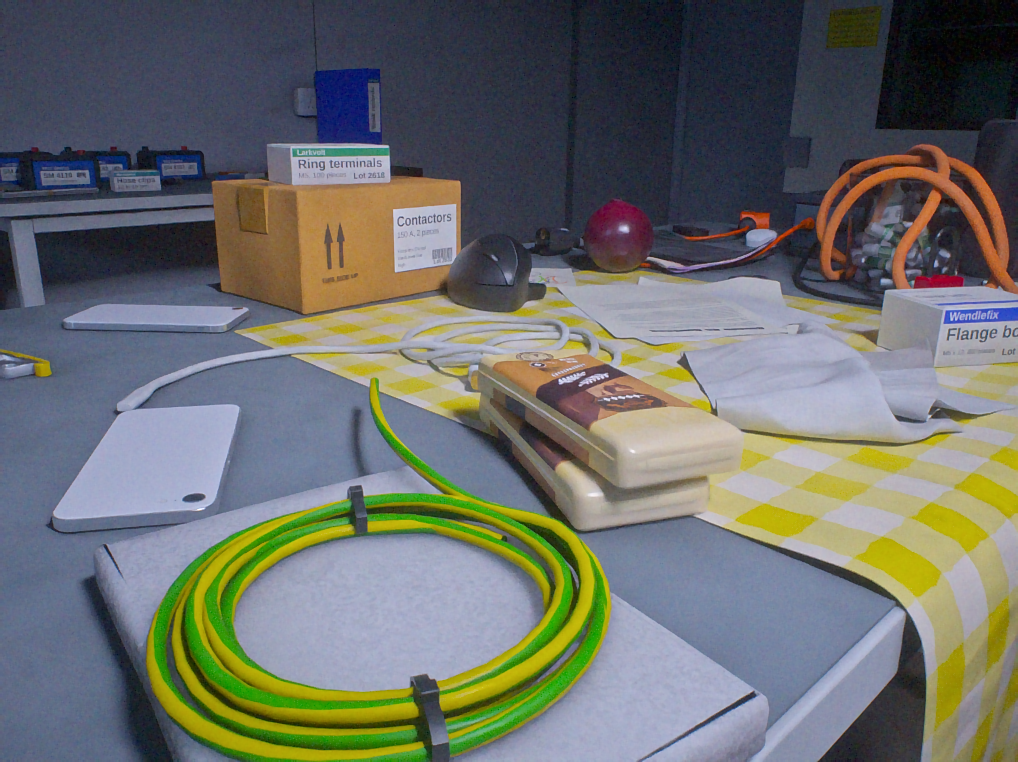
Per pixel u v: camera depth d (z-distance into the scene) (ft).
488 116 10.846
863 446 1.467
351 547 0.974
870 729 4.396
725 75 13.034
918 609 0.997
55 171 6.057
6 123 7.067
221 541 0.927
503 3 10.596
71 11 7.220
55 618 0.939
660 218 14.053
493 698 0.688
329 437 1.483
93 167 6.212
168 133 8.030
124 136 7.755
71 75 7.331
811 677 0.858
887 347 2.108
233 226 2.553
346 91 8.486
